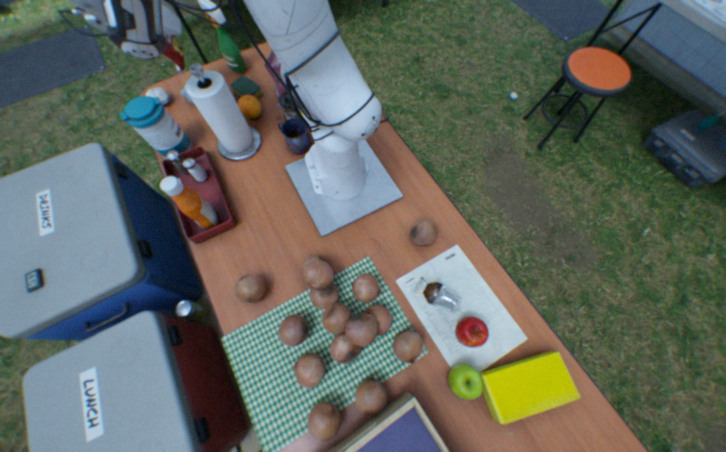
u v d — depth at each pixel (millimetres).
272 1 379
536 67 2171
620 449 667
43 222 936
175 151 882
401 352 683
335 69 502
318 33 439
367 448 661
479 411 697
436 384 719
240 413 1058
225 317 782
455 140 1921
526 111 2011
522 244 1644
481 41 2282
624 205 1733
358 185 885
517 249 1618
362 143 984
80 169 1012
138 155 1889
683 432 1303
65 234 920
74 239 913
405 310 786
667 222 1690
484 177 1812
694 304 1514
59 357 812
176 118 1044
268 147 993
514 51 2238
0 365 1422
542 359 691
